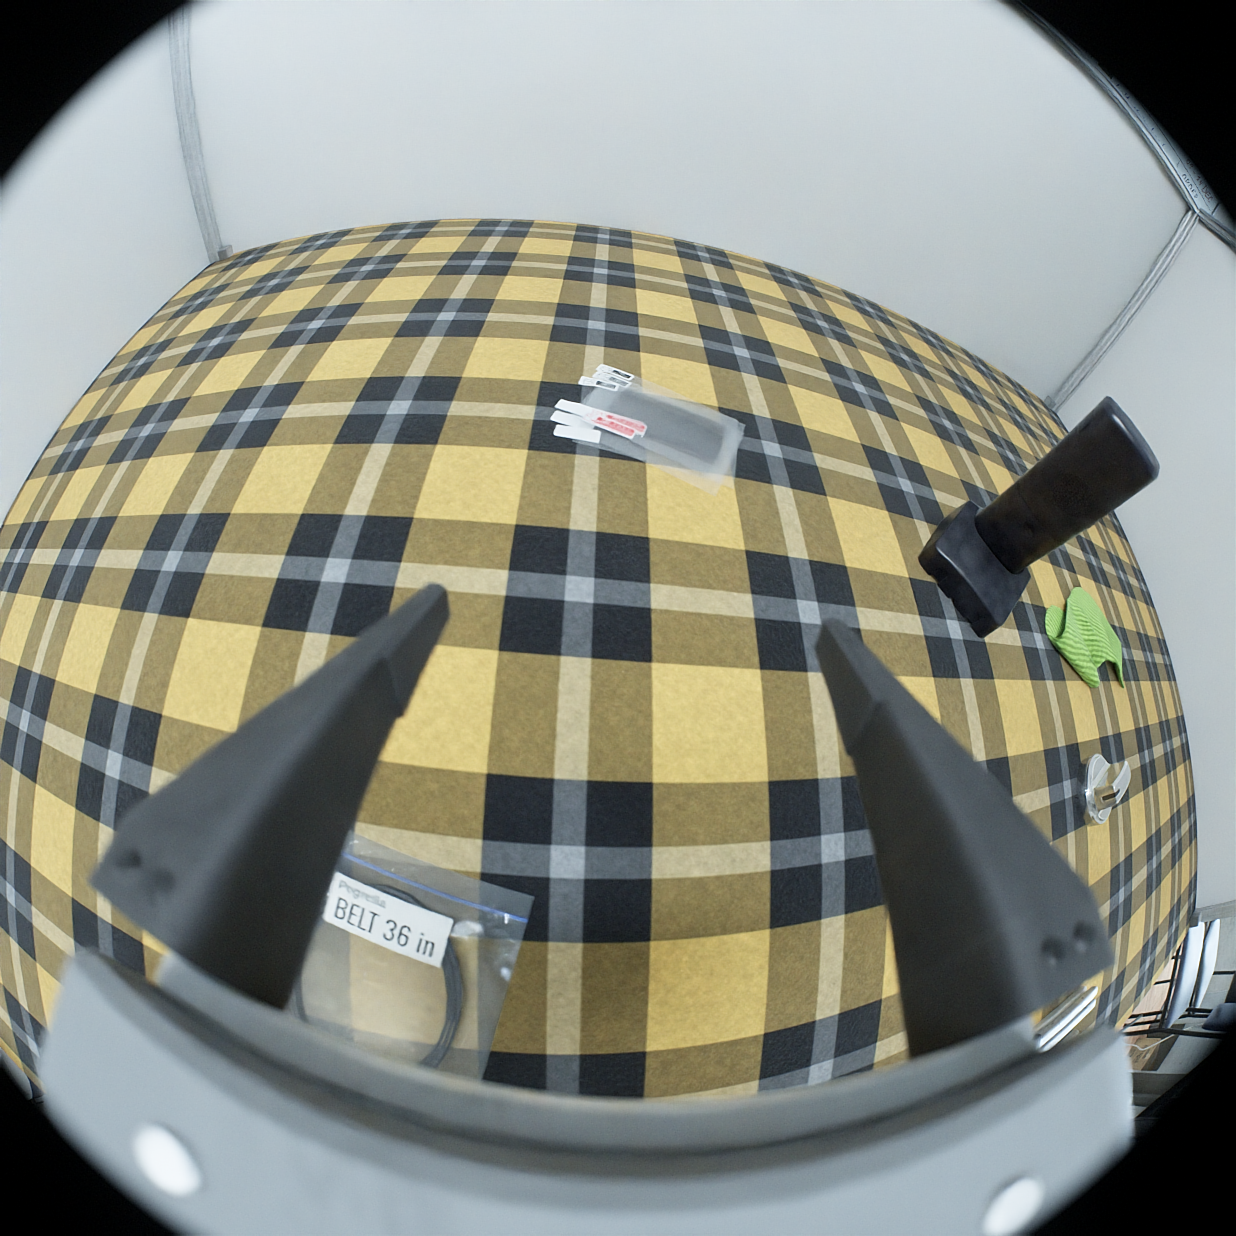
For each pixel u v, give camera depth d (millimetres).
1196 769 253
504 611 220
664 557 246
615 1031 146
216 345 290
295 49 143
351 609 208
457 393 280
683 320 362
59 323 172
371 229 419
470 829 177
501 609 220
